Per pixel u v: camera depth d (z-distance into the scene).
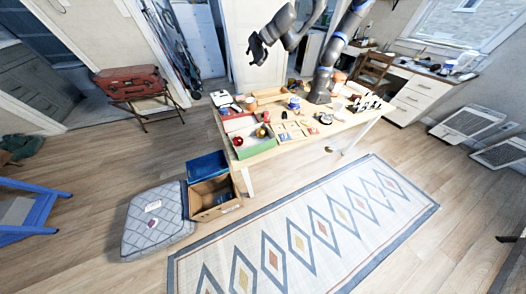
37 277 0.861
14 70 1.538
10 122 1.461
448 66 1.511
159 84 1.475
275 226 1.082
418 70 1.572
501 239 1.043
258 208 1.176
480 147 1.672
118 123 1.896
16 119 1.464
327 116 0.830
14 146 1.508
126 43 1.407
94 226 1.056
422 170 1.486
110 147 1.599
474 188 1.355
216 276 0.881
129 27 1.339
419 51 1.864
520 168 1.482
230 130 0.796
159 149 1.596
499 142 1.433
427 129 1.974
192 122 1.951
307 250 0.983
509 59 1.344
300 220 1.116
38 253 0.940
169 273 0.885
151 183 1.308
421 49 1.832
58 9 1.111
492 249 1.019
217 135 1.781
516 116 1.410
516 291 0.871
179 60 2.045
